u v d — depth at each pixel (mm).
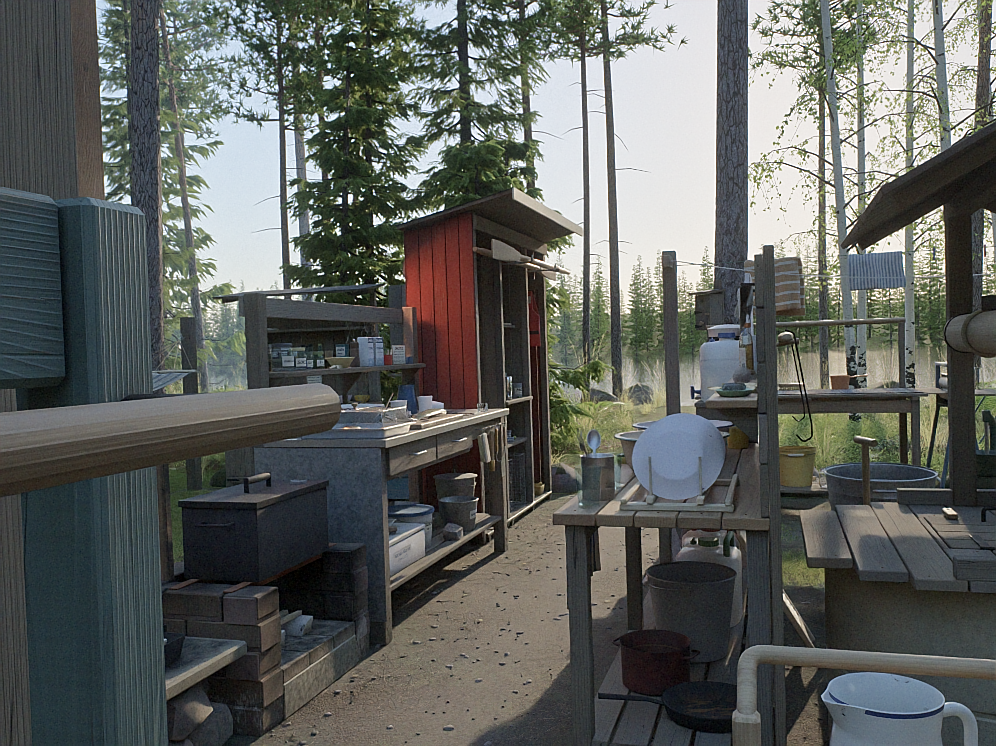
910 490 3000
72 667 290
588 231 15504
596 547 2855
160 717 309
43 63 383
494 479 5384
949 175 2035
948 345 2875
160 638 310
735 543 3380
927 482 3700
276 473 3850
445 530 4717
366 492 3726
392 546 4011
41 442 170
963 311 2919
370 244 11824
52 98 387
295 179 11171
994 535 2495
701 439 2285
